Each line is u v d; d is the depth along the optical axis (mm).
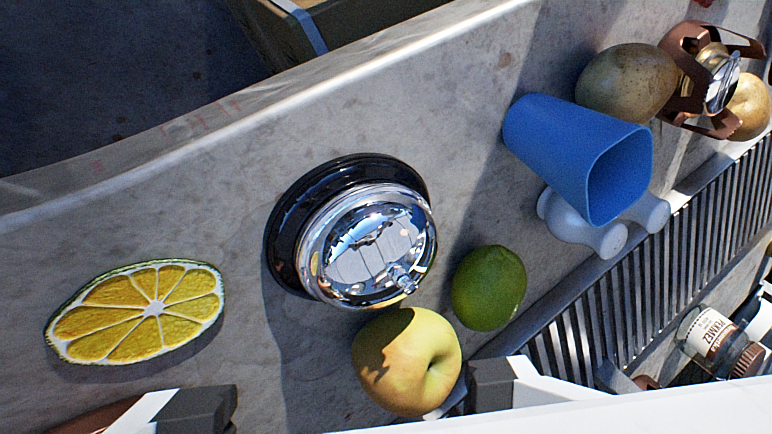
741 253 911
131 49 704
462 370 477
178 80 753
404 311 373
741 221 764
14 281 238
